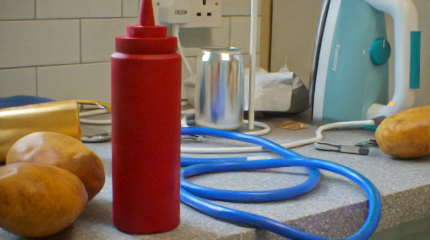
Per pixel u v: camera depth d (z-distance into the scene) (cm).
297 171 86.3
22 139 71.0
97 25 122.2
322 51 112.5
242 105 107.7
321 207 72.4
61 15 117.4
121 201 63.0
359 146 100.1
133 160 61.6
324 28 112.5
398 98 108.3
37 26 115.1
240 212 66.2
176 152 63.0
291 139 104.2
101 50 123.6
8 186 56.0
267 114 123.8
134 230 63.0
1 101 104.6
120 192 62.9
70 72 120.7
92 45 122.3
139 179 61.9
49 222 57.4
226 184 79.9
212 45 138.8
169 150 62.2
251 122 110.3
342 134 108.7
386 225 78.4
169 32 131.9
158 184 62.3
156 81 60.2
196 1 129.9
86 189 67.8
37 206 56.3
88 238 61.9
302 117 121.9
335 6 111.4
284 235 65.2
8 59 113.1
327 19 112.2
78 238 61.8
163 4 124.4
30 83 116.4
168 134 61.8
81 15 119.8
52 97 119.4
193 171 82.4
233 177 82.9
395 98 108.7
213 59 104.1
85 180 67.4
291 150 91.8
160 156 61.8
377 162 91.7
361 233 69.2
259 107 114.3
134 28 60.3
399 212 79.5
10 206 55.8
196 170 82.9
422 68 124.4
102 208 70.3
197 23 131.0
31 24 114.4
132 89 60.2
